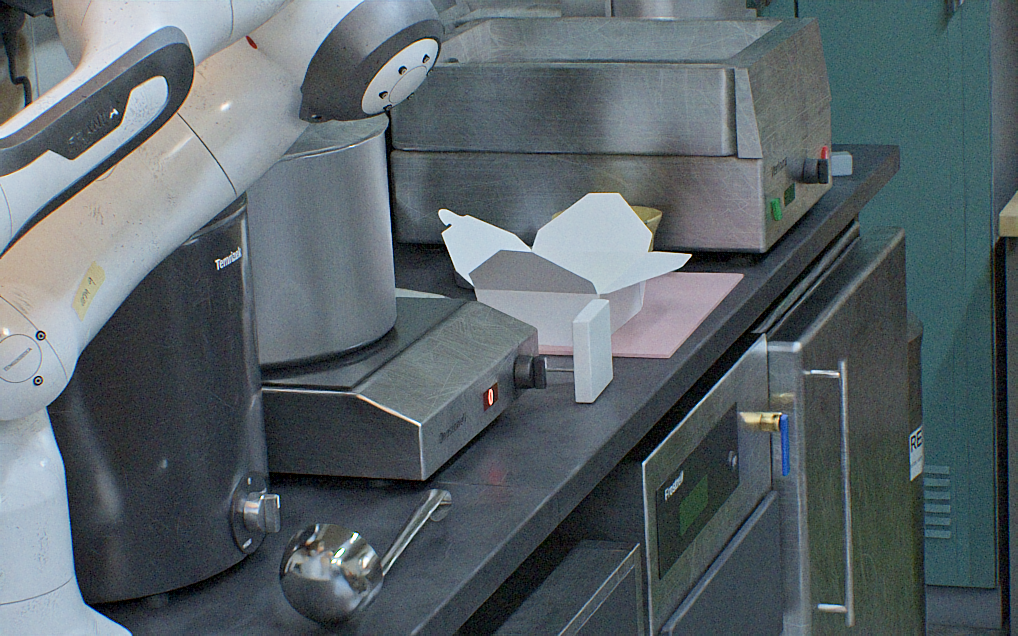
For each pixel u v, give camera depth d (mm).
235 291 2478
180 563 2452
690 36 3731
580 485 2765
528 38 3801
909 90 4608
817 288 3744
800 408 3527
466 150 3526
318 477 2772
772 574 3516
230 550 2495
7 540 2033
